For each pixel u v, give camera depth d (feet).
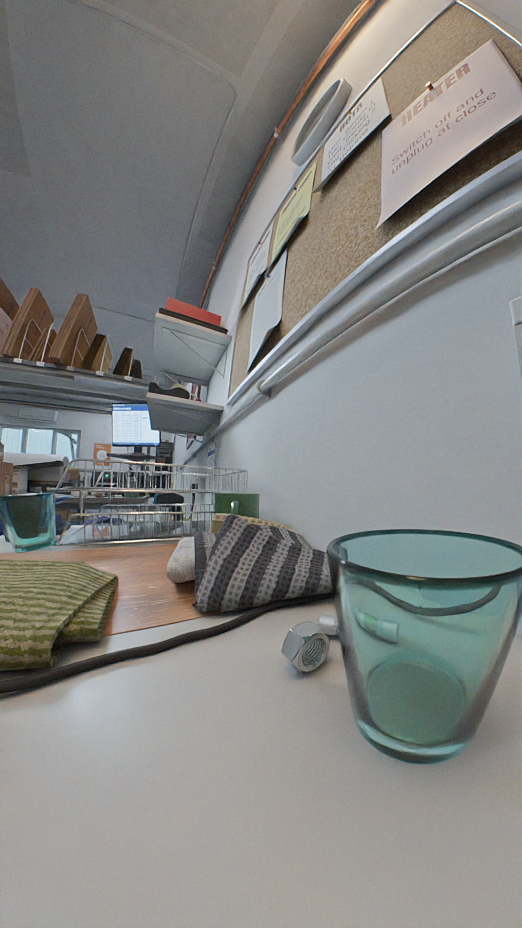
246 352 2.154
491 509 0.583
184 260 5.475
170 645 0.387
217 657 0.389
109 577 0.552
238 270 3.273
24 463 3.596
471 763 0.197
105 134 1.951
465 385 0.640
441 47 0.472
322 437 1.165
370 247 0.887
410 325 0.783
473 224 0.580
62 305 5.834
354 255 0.969
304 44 1.381
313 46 1.417
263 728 0.253
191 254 5.360
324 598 0.680
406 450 0.793
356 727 0.264
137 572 0.750
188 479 5.921
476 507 0.613
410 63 0.628
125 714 0.224
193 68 1.440
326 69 1.739
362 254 0.926
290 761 0.209
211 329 2.815
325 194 1.230
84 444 15.029
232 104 2.115
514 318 0.446
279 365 1.608
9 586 0.309
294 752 0.222
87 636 0.327
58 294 5.321
